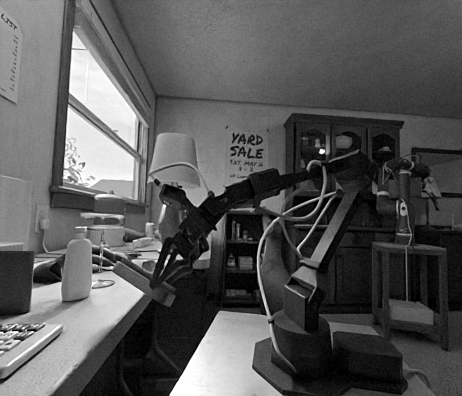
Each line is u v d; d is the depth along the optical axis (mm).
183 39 1985
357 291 2546
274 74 2419
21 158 925
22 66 916
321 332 453
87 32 1301
